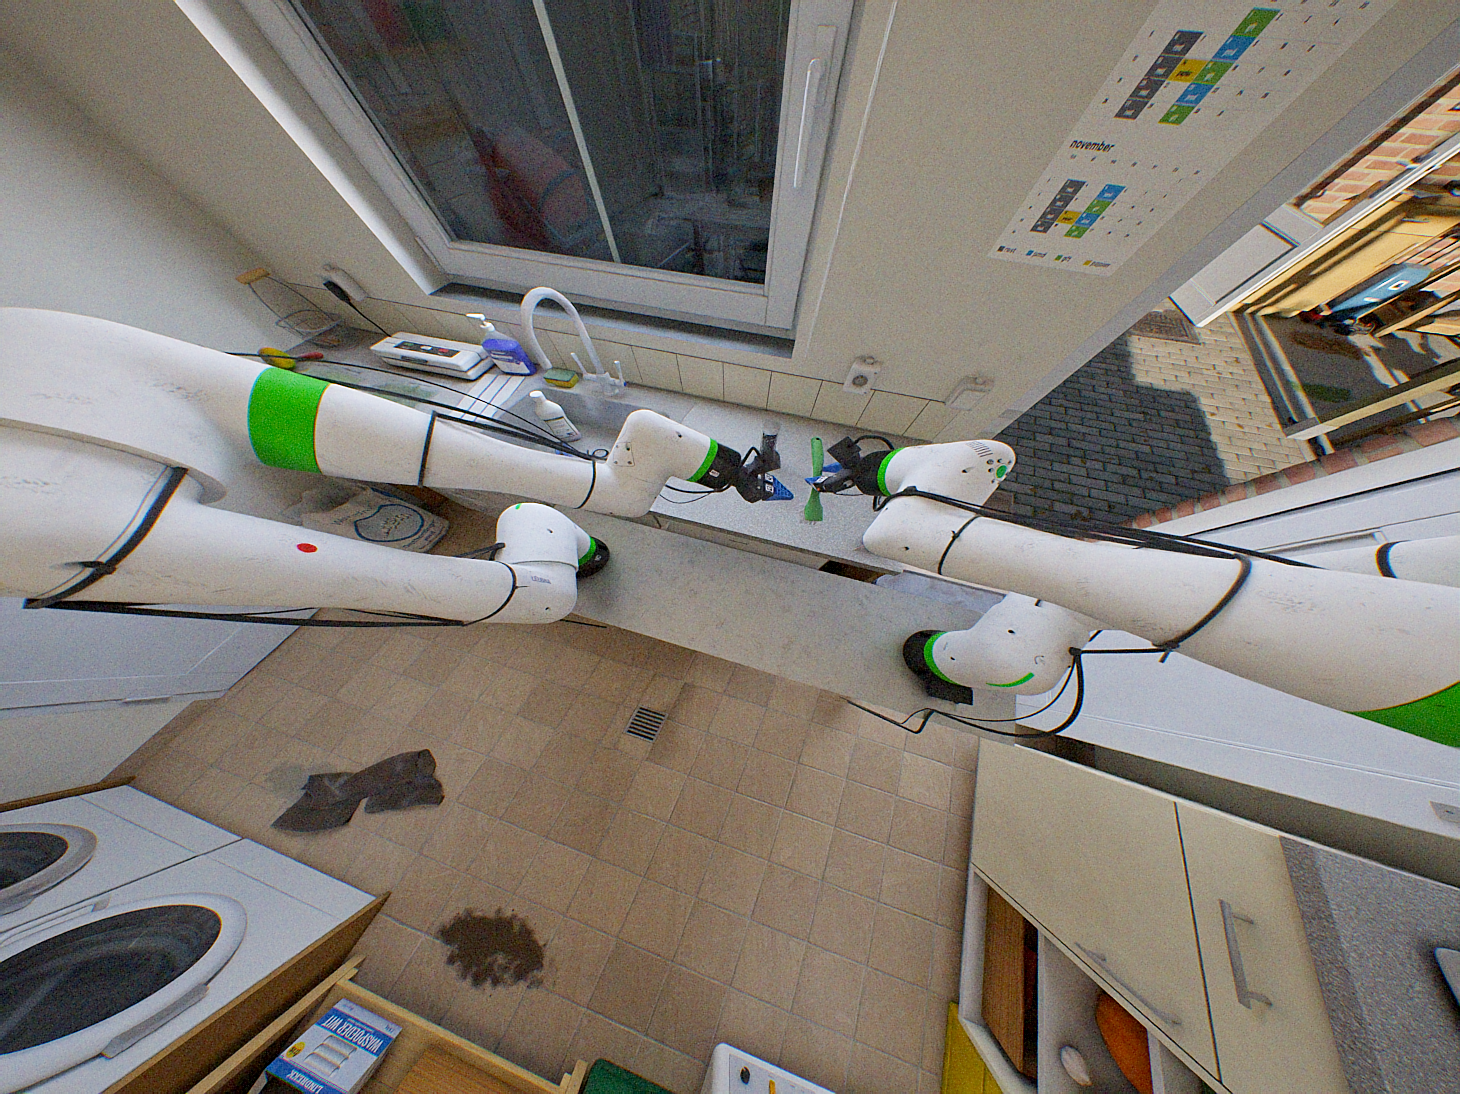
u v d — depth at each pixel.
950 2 0.367
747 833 1.189
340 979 0.959
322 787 1.223
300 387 0.286
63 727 1.070
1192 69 0.364
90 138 0.773
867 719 1.374
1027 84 0.400
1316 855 0.526
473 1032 0.961
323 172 0.735
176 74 0.634
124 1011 0.686
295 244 0.945
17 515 0.179
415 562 0.365
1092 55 0.372
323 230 0.875
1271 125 0.382
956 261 0.574
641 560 0.808
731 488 0.880
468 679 1.432
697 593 0.768
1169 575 0.251
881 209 0.539
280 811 1.203
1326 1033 0.474
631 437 0.462
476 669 1.452
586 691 1.414
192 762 1.273
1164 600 0.249
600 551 0.778
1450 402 1.857
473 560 0.444
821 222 0.575
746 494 0.588
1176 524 1.201
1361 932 0.484
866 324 0.716
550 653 1.489
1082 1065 0.715
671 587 0.774
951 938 1.066
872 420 0.960
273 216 0.877
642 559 0.810
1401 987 0.458
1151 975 0.642
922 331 0.698
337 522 1.332
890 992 1.008
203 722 1.340
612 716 1.368
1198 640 0.240
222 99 0.653
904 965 1.036
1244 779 0.757
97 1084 0.615
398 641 1.507
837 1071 0.935
